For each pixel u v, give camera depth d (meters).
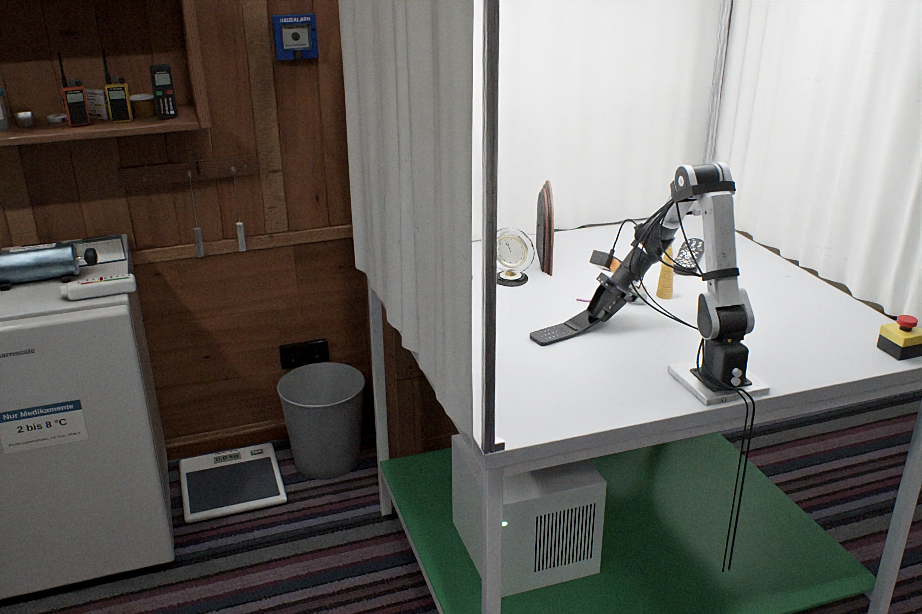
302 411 2.817
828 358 1.869
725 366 1.702
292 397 3.021
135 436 2.340
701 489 2.523
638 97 2.513
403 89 1.678
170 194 2.713
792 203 2.320
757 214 2.475
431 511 2.443
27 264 2.302
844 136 2.133
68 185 2.605
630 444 1.675
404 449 2.881
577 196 2.565
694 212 2.690
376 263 2.127
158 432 2.700
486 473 1.599
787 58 2.275
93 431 2.295
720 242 1.688
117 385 2.266
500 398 1.733
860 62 2.043
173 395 2.985
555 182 2.538
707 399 1.694
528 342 1.947
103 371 2.238
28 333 2.138
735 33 2.465
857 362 1.852
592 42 2.403
